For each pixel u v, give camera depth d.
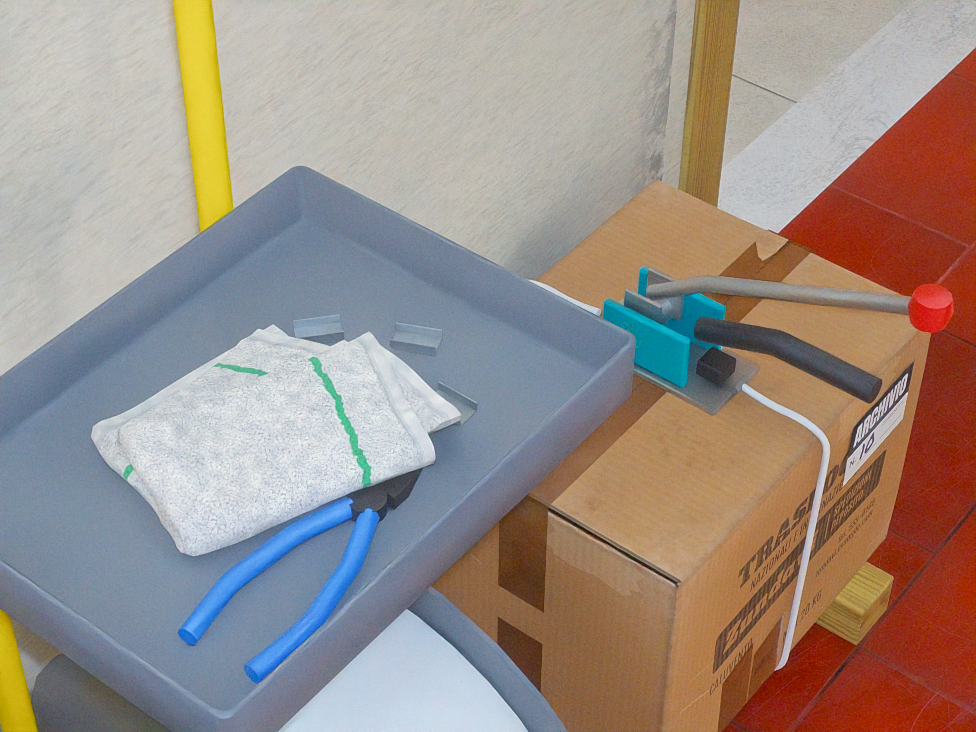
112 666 0.978
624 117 1.903
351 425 1.083
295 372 1.105
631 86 1.886
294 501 1.058
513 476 1.069
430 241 1.194
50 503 1.085
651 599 1.548
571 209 1.898
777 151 2.474
